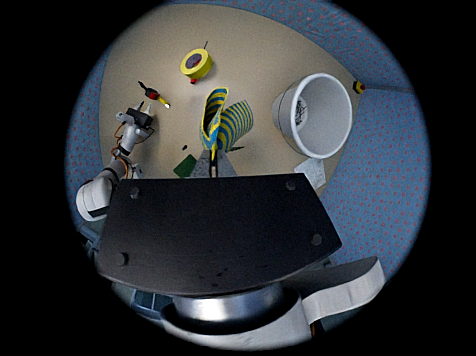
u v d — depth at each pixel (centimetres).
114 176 24.1
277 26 35.1
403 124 29.0
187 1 18.6
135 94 38.2
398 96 28.3
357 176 61.2
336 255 58.1
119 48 21.2
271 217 5.5
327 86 33.2
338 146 39.0
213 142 10.9
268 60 44.3
